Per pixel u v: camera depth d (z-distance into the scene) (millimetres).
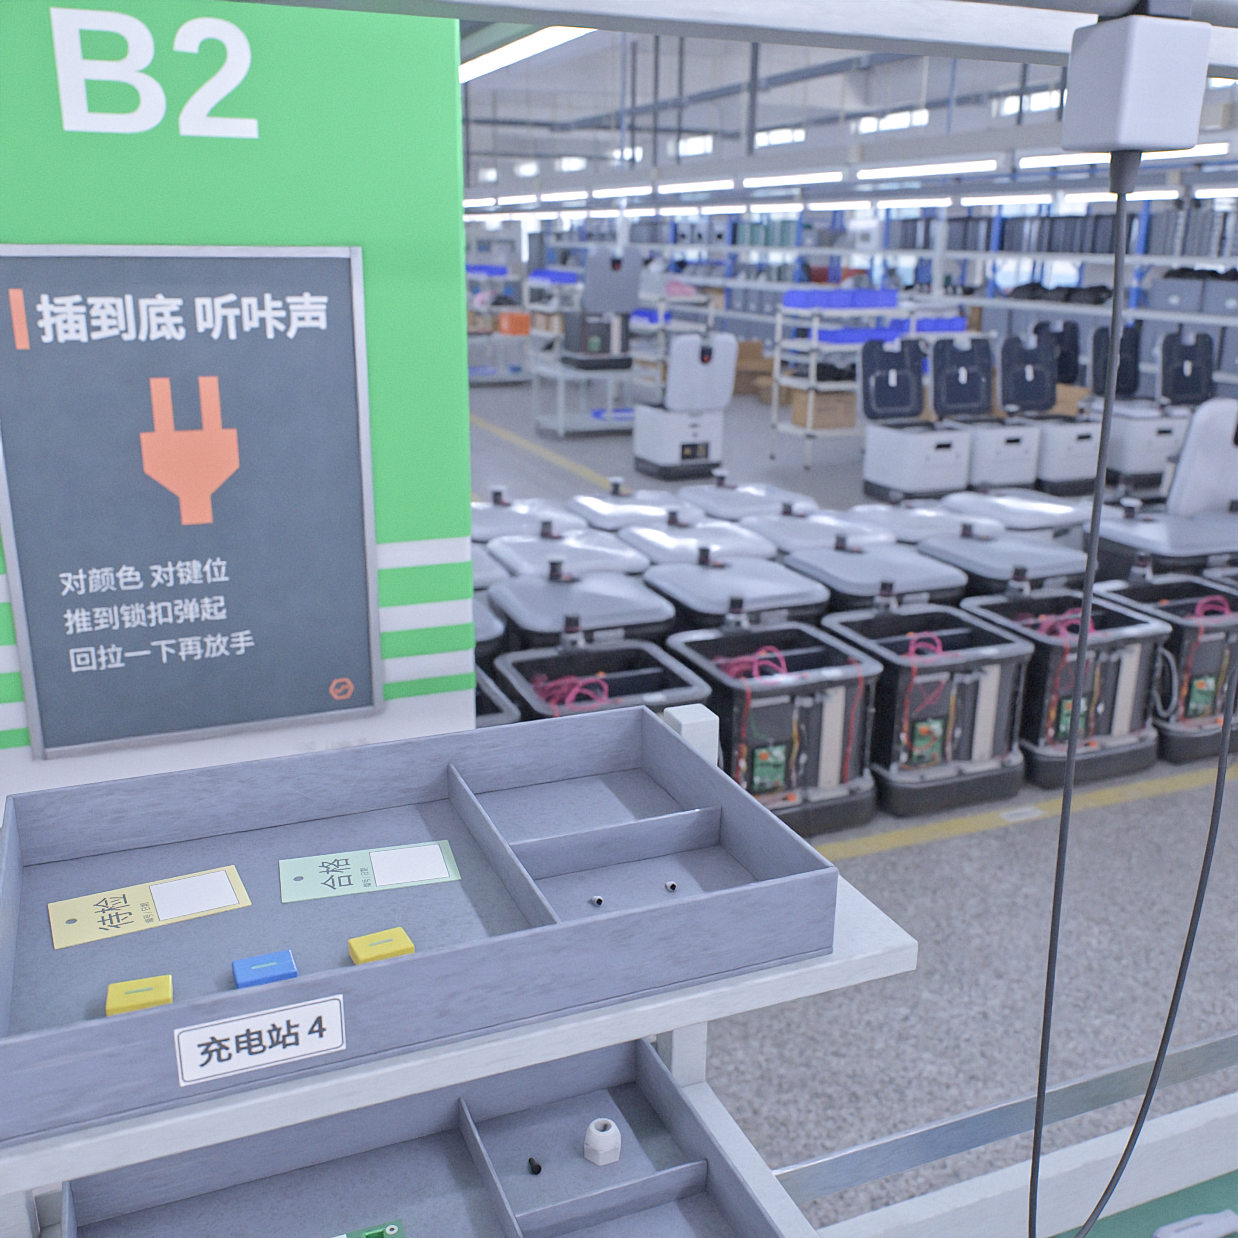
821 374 9931
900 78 19201
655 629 4130
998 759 4074
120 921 663
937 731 3962
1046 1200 1225
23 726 1555
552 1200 823
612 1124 863
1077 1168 1229
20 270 1409
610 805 806
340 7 522
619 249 11613
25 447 1462
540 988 583
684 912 603
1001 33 609
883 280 15405
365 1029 553
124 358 1476
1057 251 12654
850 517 5517
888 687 3916
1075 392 10491
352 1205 817
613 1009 600
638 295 11129
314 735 1706
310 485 1603
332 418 1590
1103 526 5401
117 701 1587
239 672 1637
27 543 1493
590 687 3727
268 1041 536
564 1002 591
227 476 1560
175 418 1517
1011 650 3948
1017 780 4062
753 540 5065
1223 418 5560
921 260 15533
